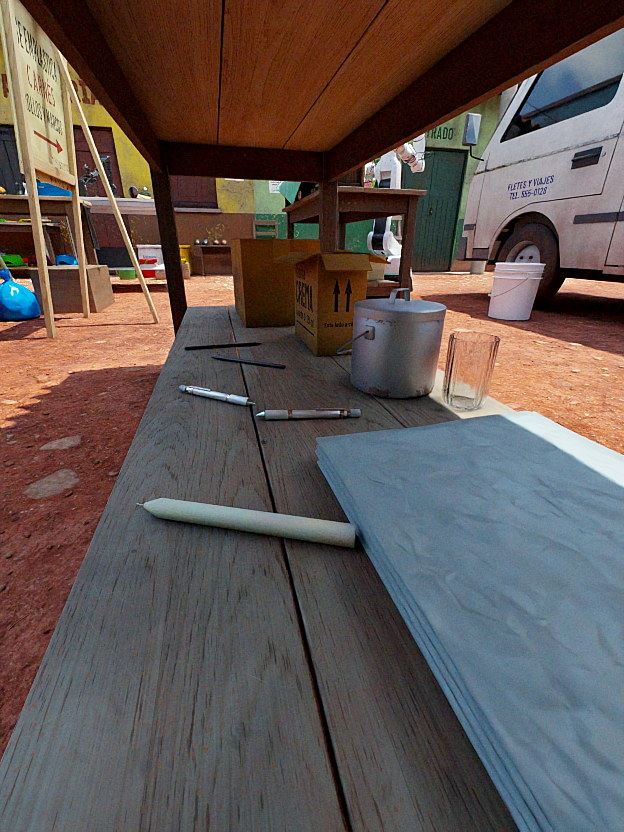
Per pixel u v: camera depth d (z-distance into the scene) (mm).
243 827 149
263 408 532
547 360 1636
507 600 211
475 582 222
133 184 5639
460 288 4479
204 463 396
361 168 2091
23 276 5651
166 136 1120
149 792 158
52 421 1035
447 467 338
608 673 175
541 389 1299
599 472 333
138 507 329
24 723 180
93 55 511
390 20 538
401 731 178
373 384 567
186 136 1119
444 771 165
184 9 517
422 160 3053
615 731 154
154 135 1082
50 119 1887
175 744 173
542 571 231
